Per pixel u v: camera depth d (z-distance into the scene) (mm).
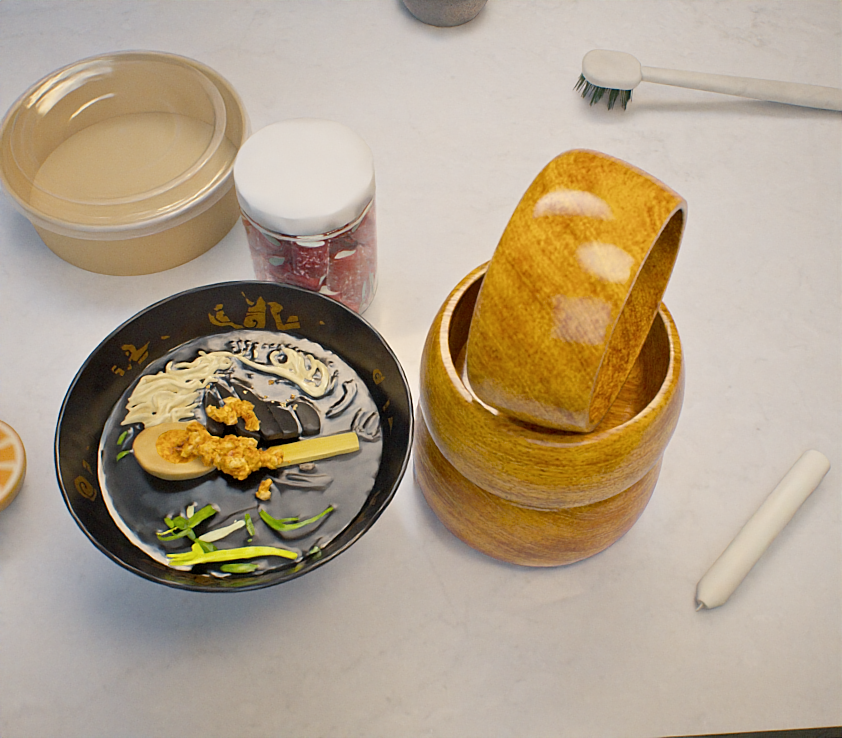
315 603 614
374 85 863
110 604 613
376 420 588
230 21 908
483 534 594
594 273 442
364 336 595
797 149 823
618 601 615
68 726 574
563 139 829
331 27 904
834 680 590
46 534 638
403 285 746
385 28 903
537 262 446
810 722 577
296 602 614
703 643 601
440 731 573
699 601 605
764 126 837
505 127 836
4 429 638
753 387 699
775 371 706
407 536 638
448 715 578
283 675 590
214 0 923
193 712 579
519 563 611
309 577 623
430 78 868
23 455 628
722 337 722
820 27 906
